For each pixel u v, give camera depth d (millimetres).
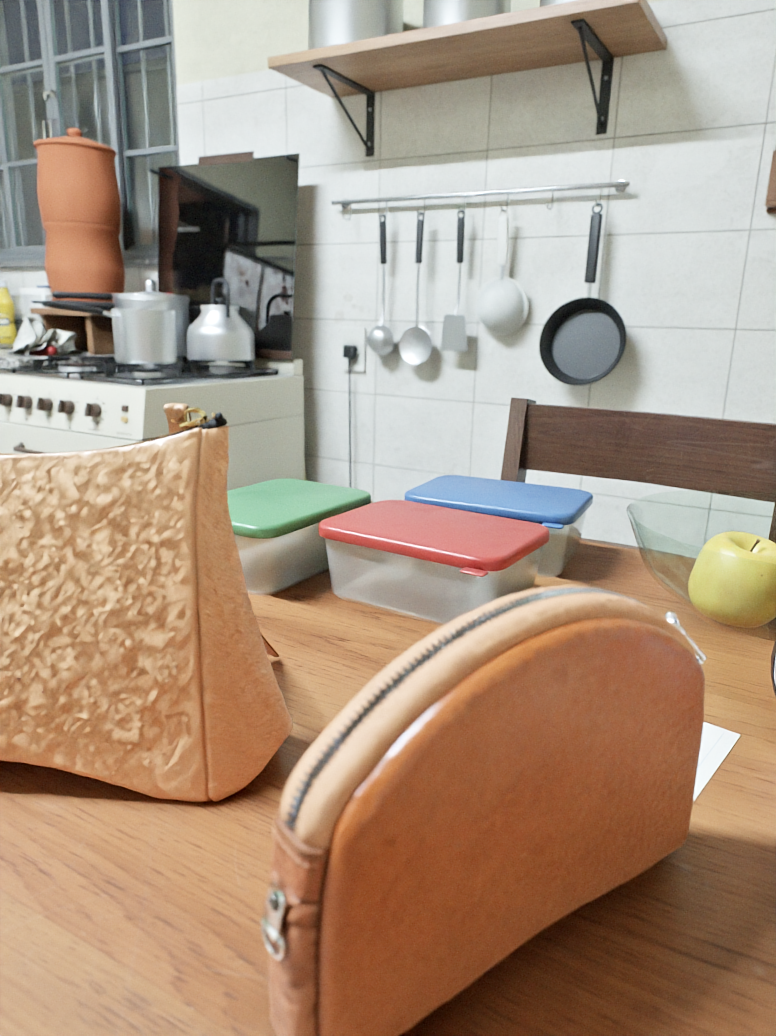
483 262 1844
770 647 582
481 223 1826
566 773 267
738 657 562
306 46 1959
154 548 364
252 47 2040
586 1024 265
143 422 1609
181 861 337
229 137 2136
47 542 368
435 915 241
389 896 227
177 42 2158
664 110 1580
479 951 261
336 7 1626
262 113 2066
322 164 2007
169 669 367
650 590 700
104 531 366
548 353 1757
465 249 1860
